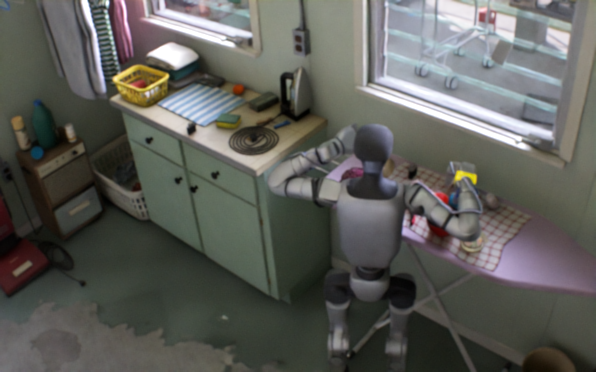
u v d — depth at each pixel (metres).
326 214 2.854
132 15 3.160
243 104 2.681
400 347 2.196
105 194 3.596
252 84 2.783
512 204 2.062
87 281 3.081
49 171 3.050
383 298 2.018
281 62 2.575
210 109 2.646
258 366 2.623
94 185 3.361
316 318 2.829
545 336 2.348
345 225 1.817
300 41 2.371
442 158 2.256
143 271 3.128
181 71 2.794
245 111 2.634
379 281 1.970
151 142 2.799
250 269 2.783
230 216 2.651
